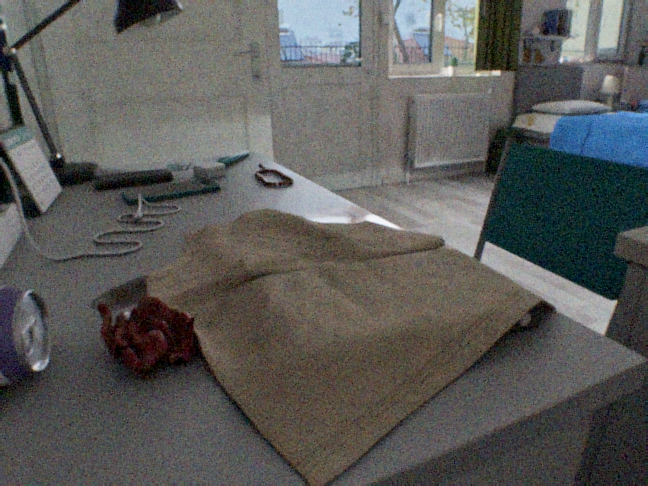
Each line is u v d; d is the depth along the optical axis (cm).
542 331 34.1
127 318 34.1
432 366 29.5
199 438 24.8
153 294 40.7
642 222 60.0
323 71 338.8
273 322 32.6
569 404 27.3
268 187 79.5
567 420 27.8
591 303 187.8
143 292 42.0
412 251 46.3
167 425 25.7
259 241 50.4
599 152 342.5
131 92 188.4
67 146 183.7
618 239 39.9
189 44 192.6
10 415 26.4
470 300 34.5
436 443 24.1
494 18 371.6
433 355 30.0
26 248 53.7
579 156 69.6
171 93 195.6
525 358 31.0
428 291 36.1
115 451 23.9
